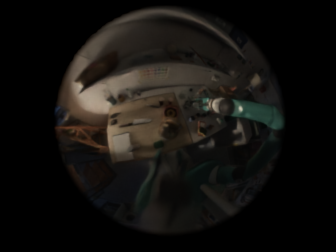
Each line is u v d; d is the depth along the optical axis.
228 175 0.210
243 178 0.123
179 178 0.051
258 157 0.093
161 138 0.538
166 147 0.523
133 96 0.626
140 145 0.497
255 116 0.106
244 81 0.839
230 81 0.841
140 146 0.495
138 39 0.191
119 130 0.505
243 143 0.590
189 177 0.301
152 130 0.553
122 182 0.809
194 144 1.313
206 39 0.233
